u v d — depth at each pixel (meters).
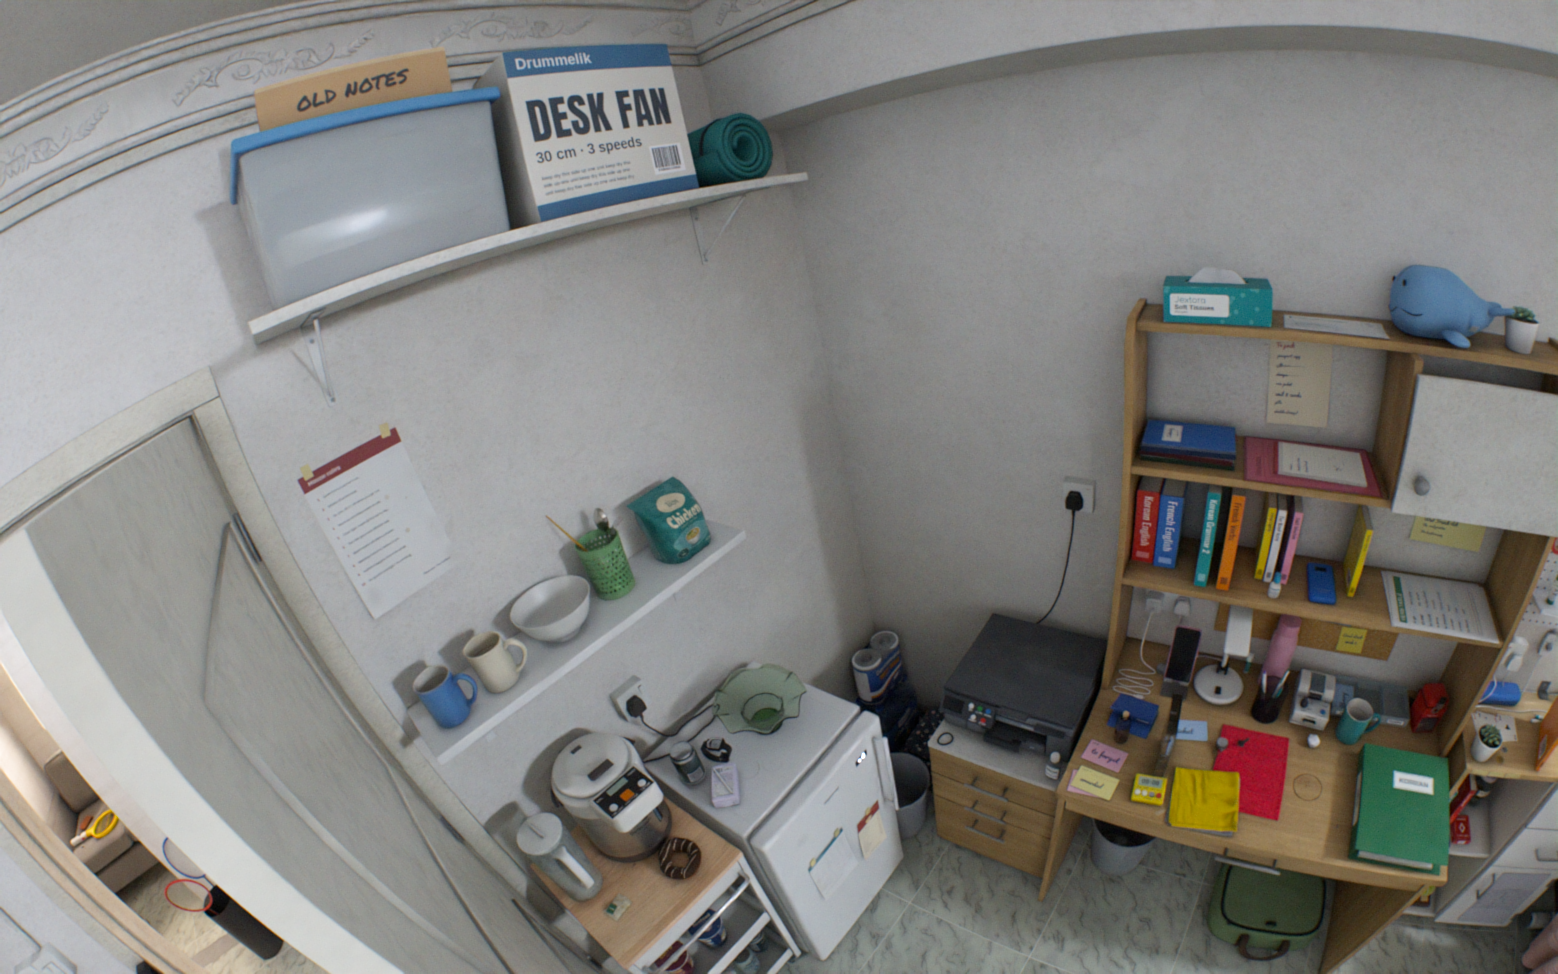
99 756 0.135
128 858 1.371
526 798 1.209
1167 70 0.939
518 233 0.809
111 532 0.219
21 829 0.292
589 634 1.141
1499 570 0.736
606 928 1.023
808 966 1.483
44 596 0.121
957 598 1.984
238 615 0.471
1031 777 1.398
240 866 0.189
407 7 0.727
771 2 1.125
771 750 1.408
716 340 1.539
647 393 1.392
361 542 0.911
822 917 1.397
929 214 1.456
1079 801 1.168
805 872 1.289
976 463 1.706
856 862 1.459
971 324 1.525
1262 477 0.990
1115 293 1.245
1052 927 1.419
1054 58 0.980
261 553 0.758
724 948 1.248
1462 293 0.617
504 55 0.748
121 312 0.528
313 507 0.838
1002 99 1.197
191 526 0.435
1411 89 0.611
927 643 2.180
